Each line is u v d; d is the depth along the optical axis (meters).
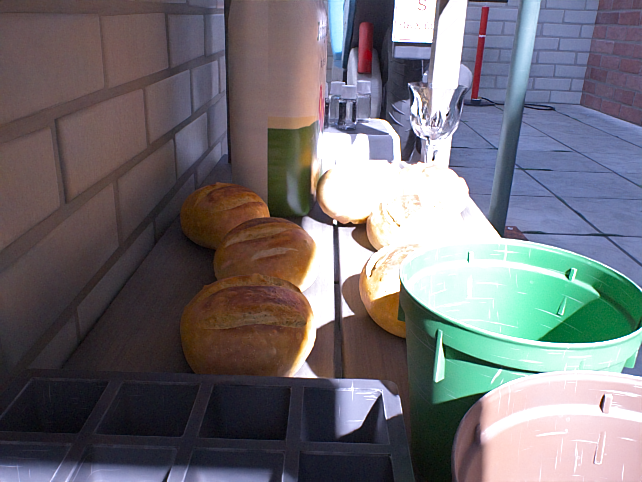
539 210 1.503
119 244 0.573
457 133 2.476
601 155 2.161
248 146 0.723
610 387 0.235
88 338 0.470
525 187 1.704
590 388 0.236
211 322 0.401
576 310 0.354
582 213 1.490
